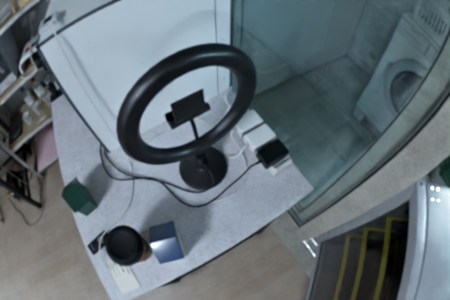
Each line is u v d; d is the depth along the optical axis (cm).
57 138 64.7
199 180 57.1
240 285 109.9
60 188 132.8
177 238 44.8
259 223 53.7
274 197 56.6
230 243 51.6
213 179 54.2
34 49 73.8
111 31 35.7
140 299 104.1
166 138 64.2
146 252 44.4
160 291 107.3
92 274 108.4
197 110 41.9
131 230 41.7
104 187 57.5
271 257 116.8
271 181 58.5
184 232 52.7
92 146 63.2
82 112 45.9
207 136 48.4
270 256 117.0
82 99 43.4
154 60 47.8
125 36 38.6
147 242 51.3
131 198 56.0
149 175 59.2
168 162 45.6
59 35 28.8
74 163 60.6
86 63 37.5
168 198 56.5
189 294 107.2
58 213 124.5
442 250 35.2
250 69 37.1
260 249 119.0
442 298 26.5
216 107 68.9
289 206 55.5
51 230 118.5
